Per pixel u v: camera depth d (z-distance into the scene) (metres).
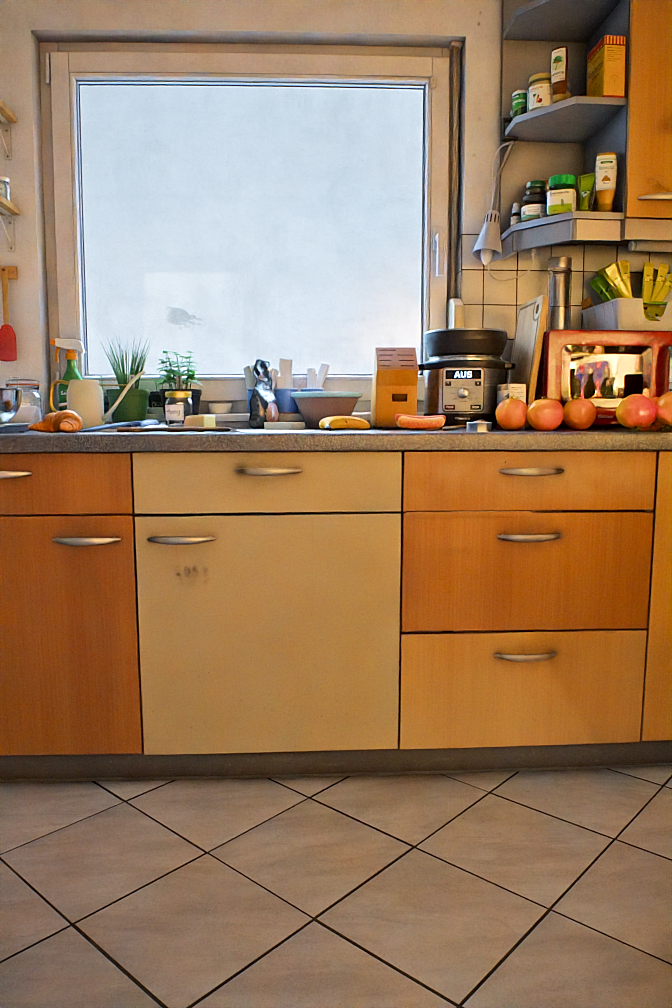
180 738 1.752
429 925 1.303
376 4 2.099
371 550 1.714
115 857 1.507
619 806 1.700
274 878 1.441
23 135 2.101
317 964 1.208
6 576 1.683
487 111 2.153
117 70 2.137
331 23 2.101
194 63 2.144
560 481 1.714
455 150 2.204
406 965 1.205
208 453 1.668
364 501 1.699
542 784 1.808
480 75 2.138
